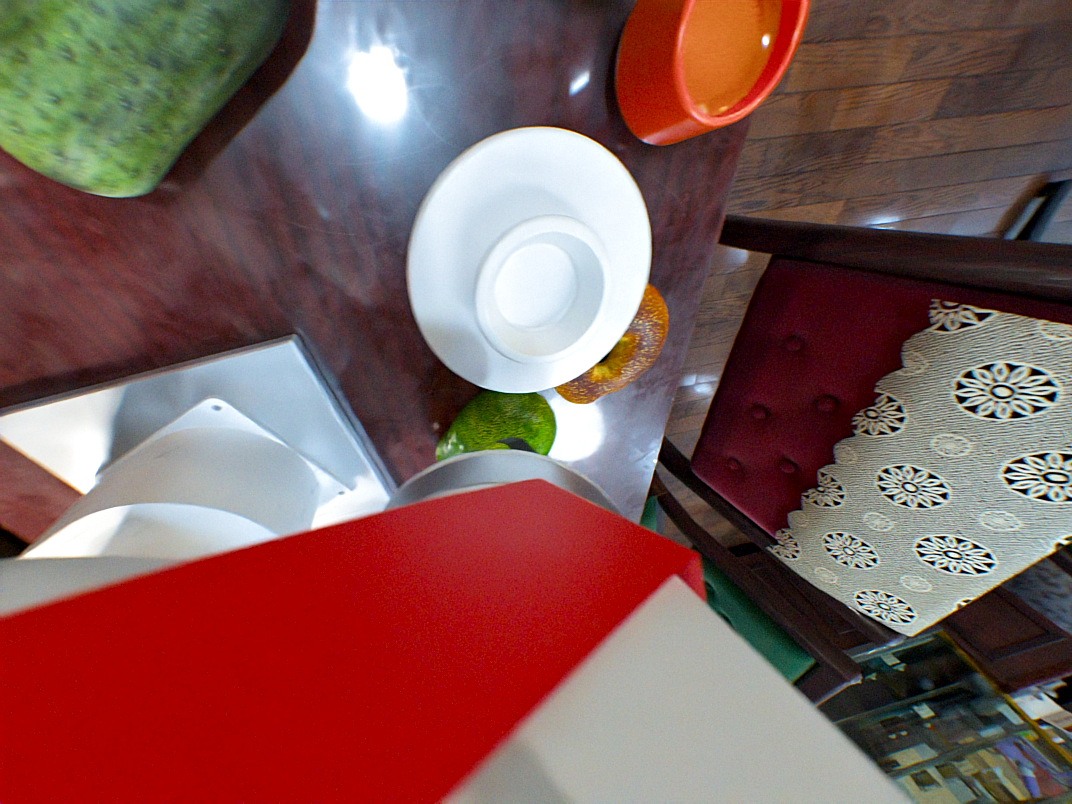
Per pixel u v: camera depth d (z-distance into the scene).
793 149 0.810
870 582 0.427
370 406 0.274
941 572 0.371
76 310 0.199
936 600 0.386
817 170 0.850
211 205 0.183
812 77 0.734
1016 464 0.297
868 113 0.796
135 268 0.193
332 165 0.183
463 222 0.128
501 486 0.057
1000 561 0.334
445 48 0.166
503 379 0.172
